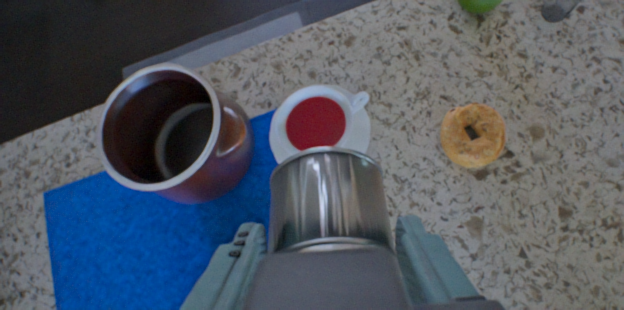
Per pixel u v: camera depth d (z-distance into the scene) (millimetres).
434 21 513
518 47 491
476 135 470
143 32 1670
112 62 1652
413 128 481
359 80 506
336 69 513
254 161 491
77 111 1613
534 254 429
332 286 63
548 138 458
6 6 1817
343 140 425
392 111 490
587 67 474
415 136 478
